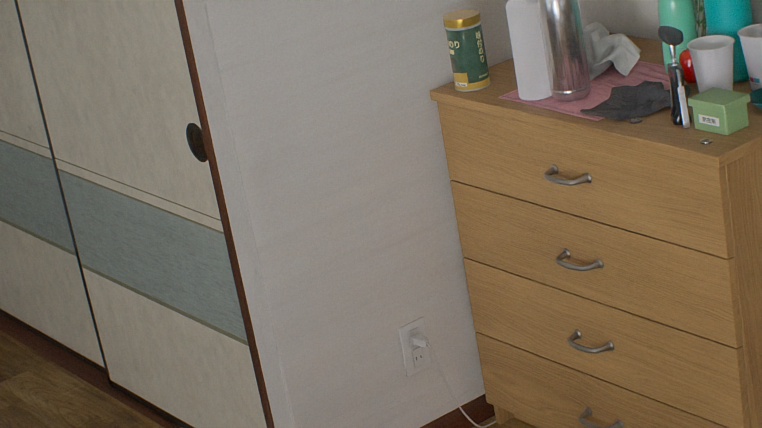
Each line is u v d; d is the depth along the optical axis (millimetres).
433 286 3834
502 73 3707
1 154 4614
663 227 3246
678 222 3207
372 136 3653
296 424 3682
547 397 3745
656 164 3199
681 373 3352
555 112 3415
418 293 3813
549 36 3402
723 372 3251
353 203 3658
